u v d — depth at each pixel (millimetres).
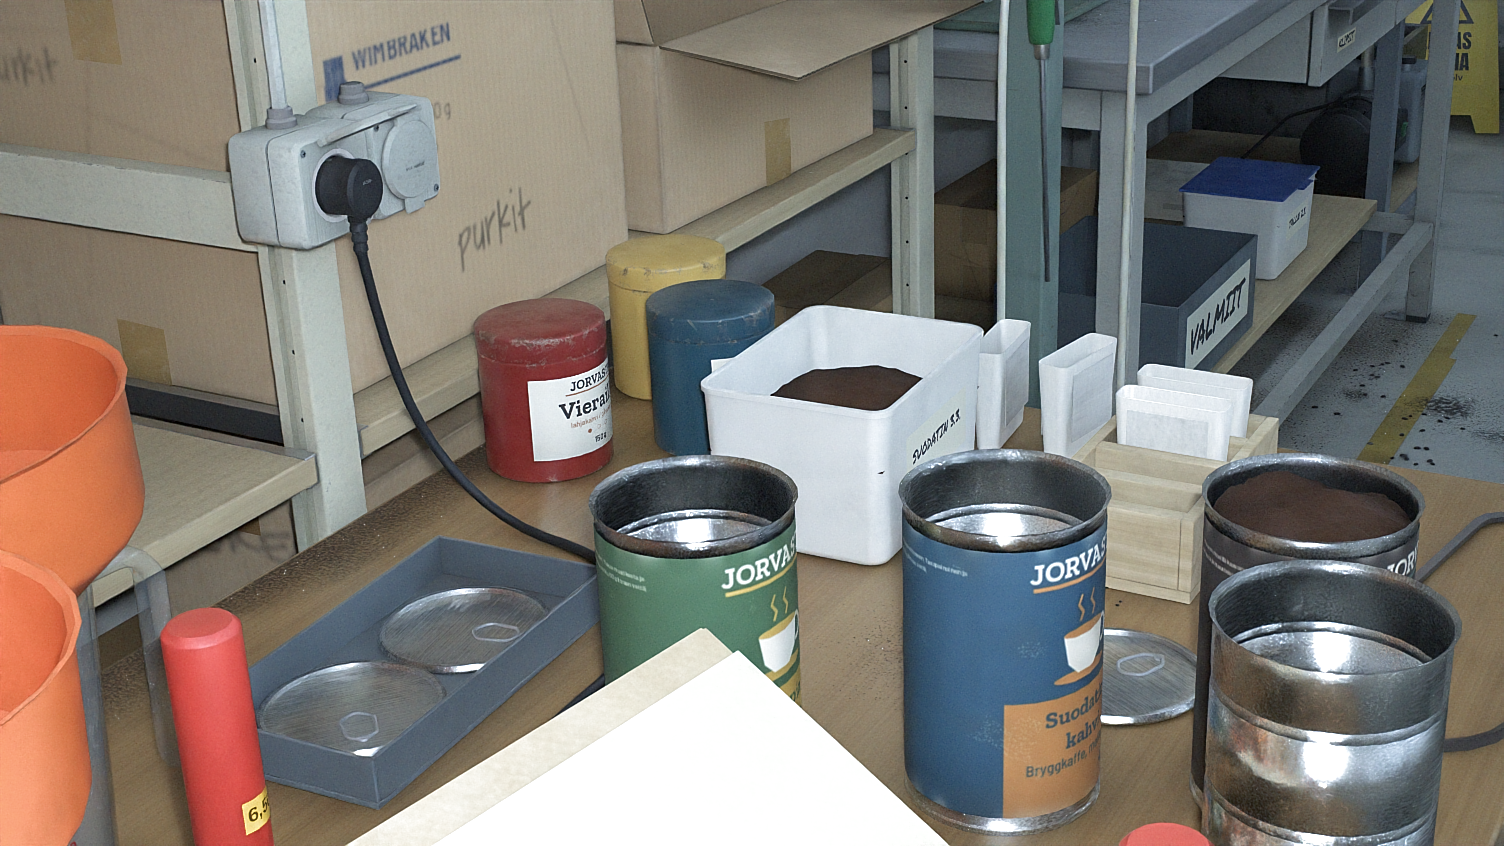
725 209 1904
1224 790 867
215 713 778
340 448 1406
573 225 1705
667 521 1048
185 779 796
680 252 1552
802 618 1222
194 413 1502
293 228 1258
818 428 1255
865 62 2102
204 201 1372
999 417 1430
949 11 1946
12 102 1501
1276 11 2470
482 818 783
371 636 1214
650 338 1448
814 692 1139
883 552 1275
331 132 1265
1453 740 1053
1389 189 3867
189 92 1407
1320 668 918
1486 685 1117
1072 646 971
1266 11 2430
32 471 818
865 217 3351
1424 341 3708
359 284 1474
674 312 1422
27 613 715
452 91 1533
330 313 1375
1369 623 900
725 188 1907
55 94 1475
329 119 1290
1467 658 1145
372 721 1108
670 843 805
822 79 2032
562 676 1167
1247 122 4583
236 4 1284
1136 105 2144
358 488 1430
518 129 1614
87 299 1536
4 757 614
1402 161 4114
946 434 1331
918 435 1286
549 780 808
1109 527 1227
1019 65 2091
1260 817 851
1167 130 4683
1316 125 3926
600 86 1708
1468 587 1225
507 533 1351
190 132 1420
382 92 1357
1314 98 4489
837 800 853
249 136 1257
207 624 777
